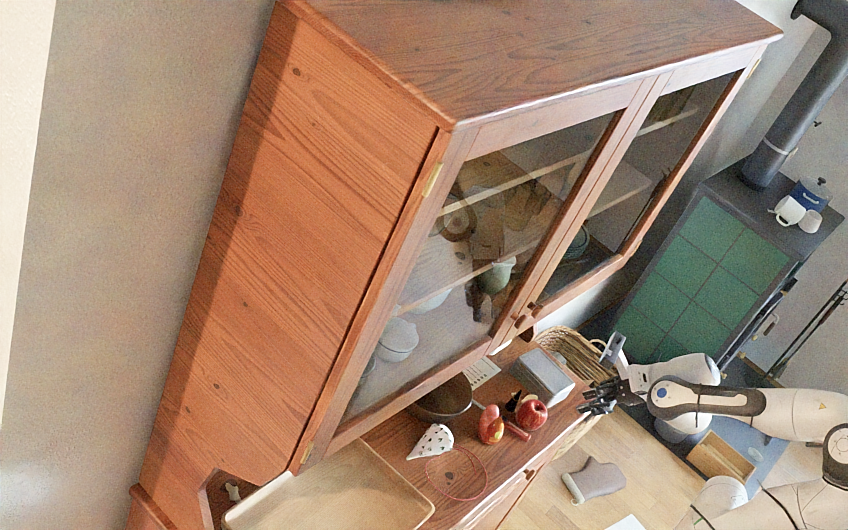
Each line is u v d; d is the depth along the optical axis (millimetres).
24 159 1056
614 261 2205
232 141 1311
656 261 3794
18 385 1298
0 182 1110
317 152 1176
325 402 1320
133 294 1371
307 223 1227
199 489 1613
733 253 3568
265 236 1290
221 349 1437
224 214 1333
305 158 1193
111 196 1188
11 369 1262
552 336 3685
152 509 1711
